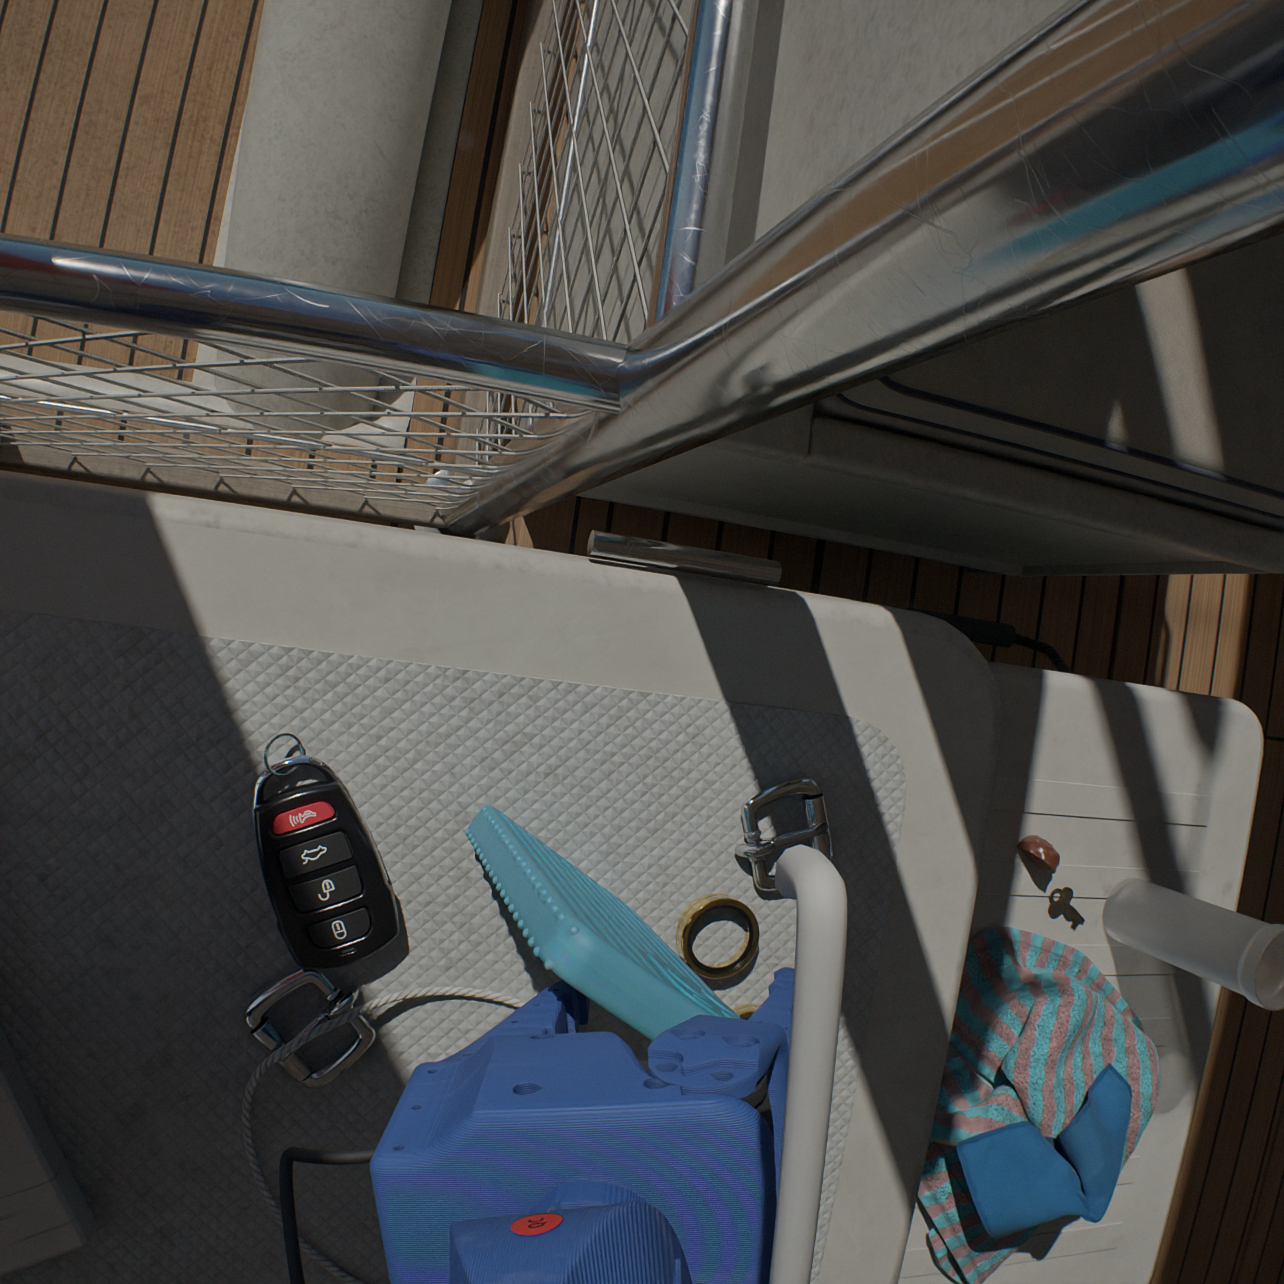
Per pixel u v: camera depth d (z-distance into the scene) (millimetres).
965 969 706
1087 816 734
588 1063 170
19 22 1029
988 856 713
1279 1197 1326
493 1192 157
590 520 991
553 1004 230
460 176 938
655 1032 222
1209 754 768
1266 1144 1307
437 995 346
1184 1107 786
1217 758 771
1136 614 1178
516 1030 216
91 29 1052
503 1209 157
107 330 1082
